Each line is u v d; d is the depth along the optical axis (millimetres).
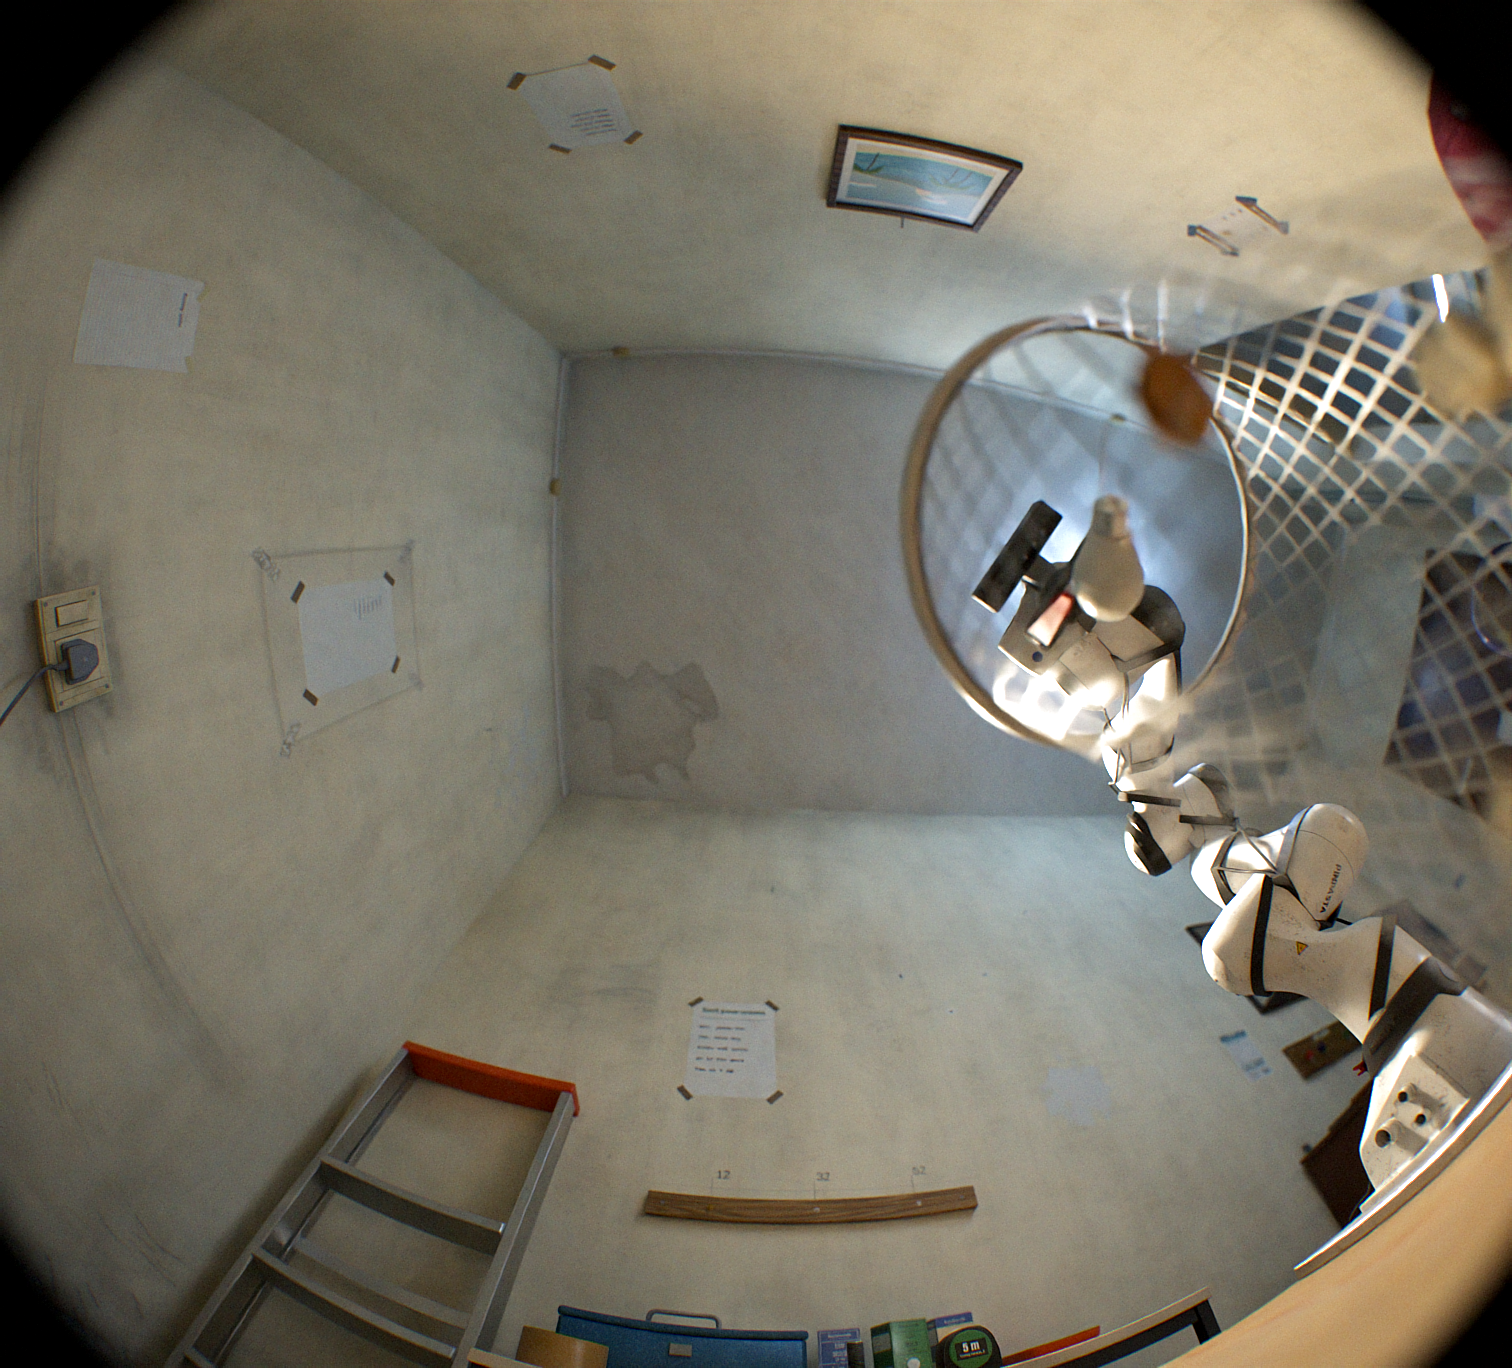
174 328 282
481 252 848
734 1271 583
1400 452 816
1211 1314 191
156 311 238
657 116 487
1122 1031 1077
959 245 829
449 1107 805
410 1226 524
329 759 817
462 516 1229
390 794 1024
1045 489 1864
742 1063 1054
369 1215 509
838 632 2070
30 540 170
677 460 1859
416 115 350
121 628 341
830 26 288
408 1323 342
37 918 179
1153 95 247
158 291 223
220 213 245
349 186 451
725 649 2095
